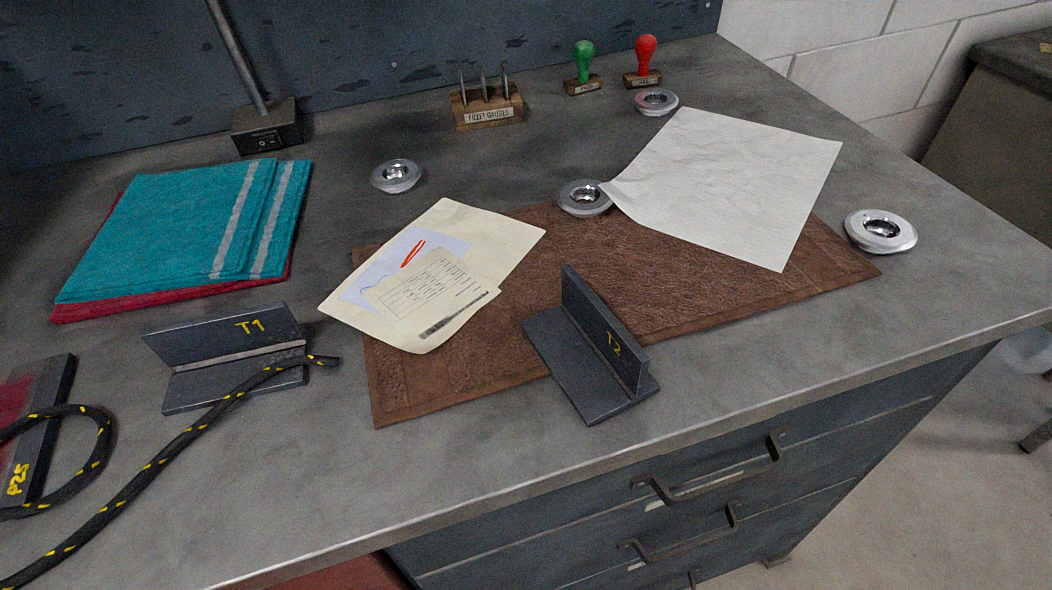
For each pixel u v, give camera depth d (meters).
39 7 0.630
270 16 0.708
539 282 0.524
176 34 0.690
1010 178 1.158
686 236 0.557
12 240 0.638
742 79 0.802
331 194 0.662
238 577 0.358
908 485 1.251
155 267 0.560
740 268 0.520
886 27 1.063
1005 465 1.269
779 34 0.998
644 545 0.681
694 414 0.421
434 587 0.545
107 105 0.723
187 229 0.603
